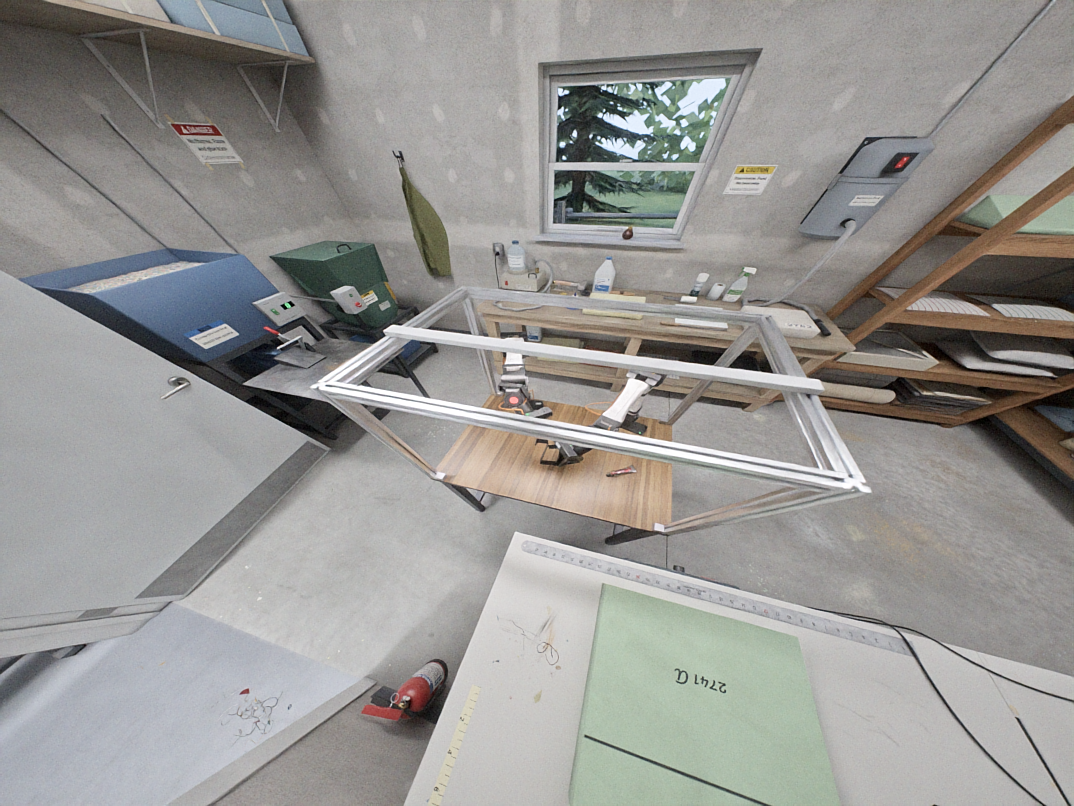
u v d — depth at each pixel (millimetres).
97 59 1103
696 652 562
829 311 1926
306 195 1895
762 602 658
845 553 1457
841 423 2132
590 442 387
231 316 1293
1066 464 1642
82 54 1074
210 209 1502
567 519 1600
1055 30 960
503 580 697
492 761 492
